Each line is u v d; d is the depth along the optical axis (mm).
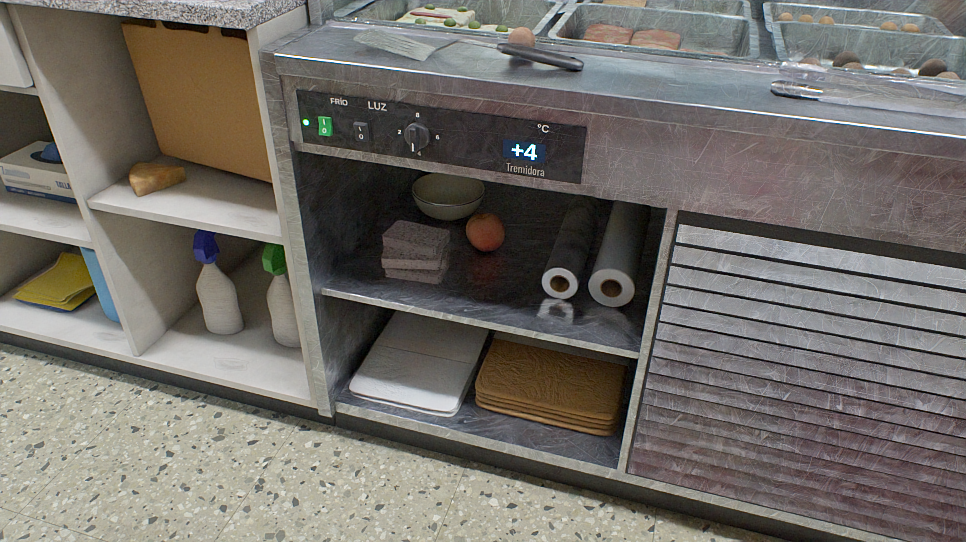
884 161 843
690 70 972
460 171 1032
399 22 1119
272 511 1356
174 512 1349
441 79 941
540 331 1184
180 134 1371
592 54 1026
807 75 948
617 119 911
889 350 989
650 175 940
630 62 996
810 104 870
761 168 891
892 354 988
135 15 1024
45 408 1569
